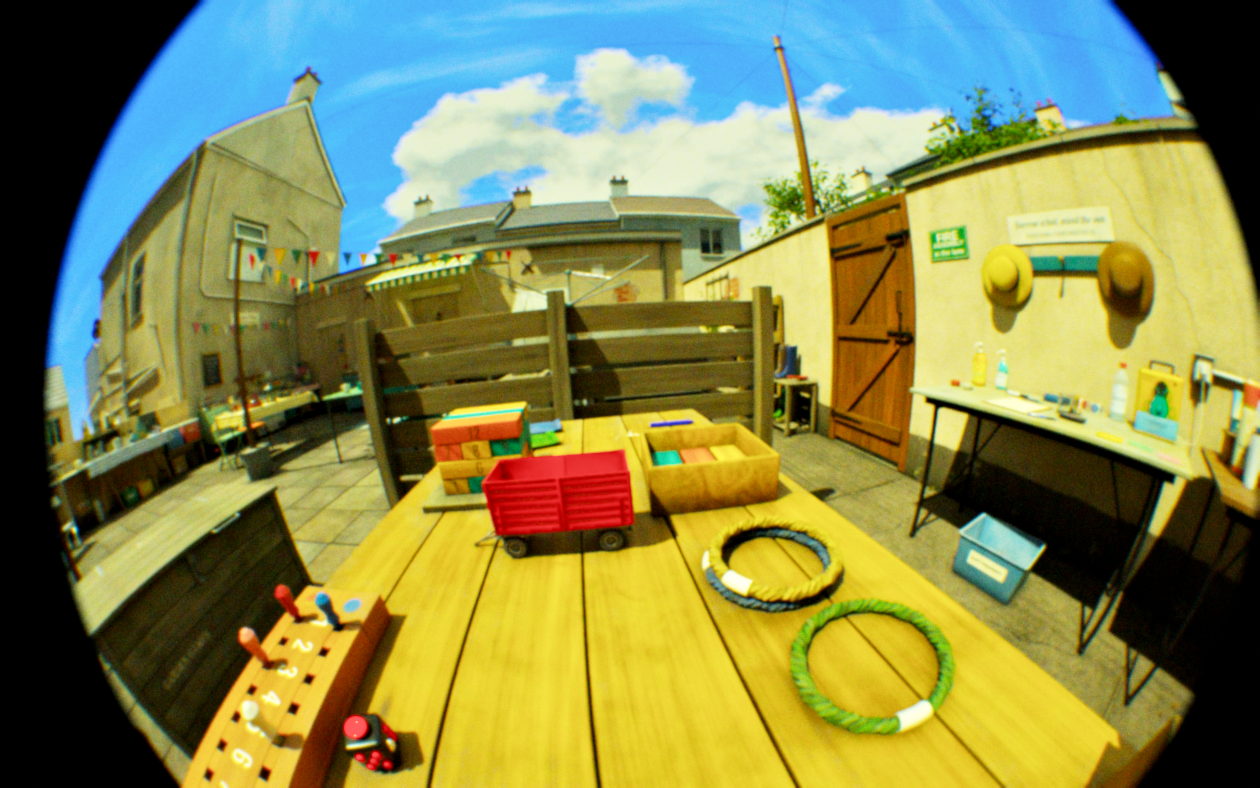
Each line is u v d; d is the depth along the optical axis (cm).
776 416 348.8
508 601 30.7
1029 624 61.6
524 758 14.3
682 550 39.9
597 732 17.1
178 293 166.8
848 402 266.4
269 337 438.5
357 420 493.5
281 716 7.6
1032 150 68.0
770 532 40.2
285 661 12.3
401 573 32.7
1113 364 58.2
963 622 20.0
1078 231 61.4
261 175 293.6
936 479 178.2
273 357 456.2
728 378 152.1
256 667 9.8
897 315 203.0
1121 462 37.2
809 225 280.4
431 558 36.5
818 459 252.5
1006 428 125.6
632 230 659.2
